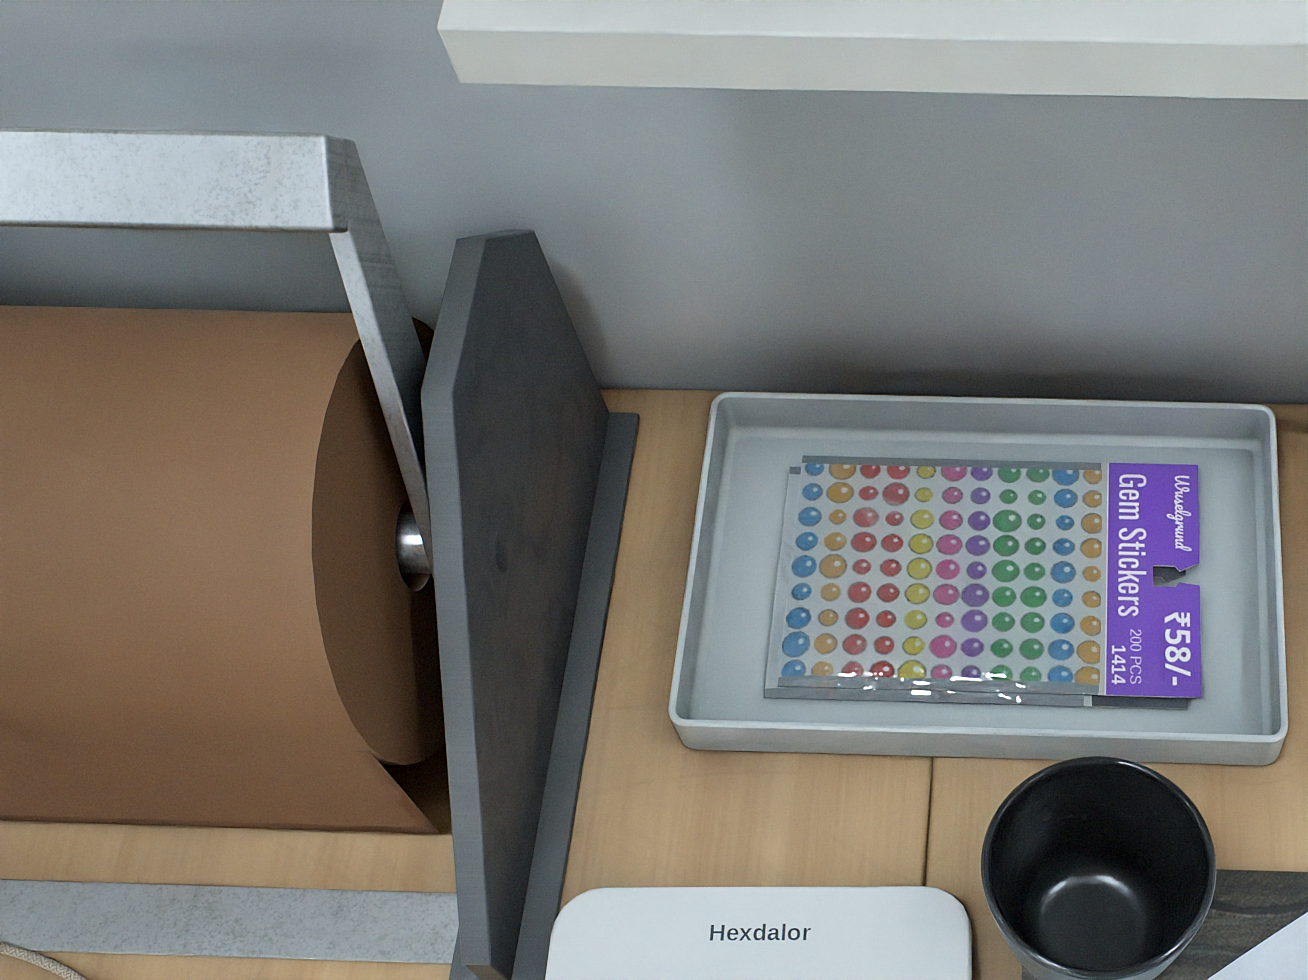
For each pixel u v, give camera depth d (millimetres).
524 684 653
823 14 382
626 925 642
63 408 547
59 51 599
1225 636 712
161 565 541
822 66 388
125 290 726
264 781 622
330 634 554
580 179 651
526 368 645
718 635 714
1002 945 655
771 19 382
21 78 612
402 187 659
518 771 648
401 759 617
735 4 384
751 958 635
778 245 683
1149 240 673
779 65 388
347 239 521
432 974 652
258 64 602
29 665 558
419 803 684
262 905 664
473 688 596
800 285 707
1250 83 389
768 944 638
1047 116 612
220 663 555
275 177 504
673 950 637
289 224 507
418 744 633
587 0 385
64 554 541
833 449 756
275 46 593
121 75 609
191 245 696
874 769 689
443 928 659
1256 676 703
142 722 578
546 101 614
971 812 680
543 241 686
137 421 545
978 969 651
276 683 559
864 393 778
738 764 690
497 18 382
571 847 675
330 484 551
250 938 658
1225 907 659
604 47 385
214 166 504
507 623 631
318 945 656
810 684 695
